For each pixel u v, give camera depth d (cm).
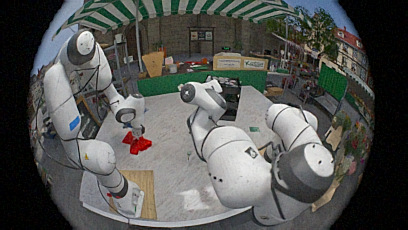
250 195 12.2
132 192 35.6
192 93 39.7
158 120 92.5
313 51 469.6
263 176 13.4
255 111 101.4
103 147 22.3
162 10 181.3
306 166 8.0
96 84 25.5
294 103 253.7
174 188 48.1
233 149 18.6
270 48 1003.8
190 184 50.5
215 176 17.0
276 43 976.2
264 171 14.1
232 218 75.1
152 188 45.4
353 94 233.3
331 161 6.0
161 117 95.8
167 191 46.3
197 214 36.7
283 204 8.6
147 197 40.6
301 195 6.6
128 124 59.2
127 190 33.3
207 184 50.5
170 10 190.2
